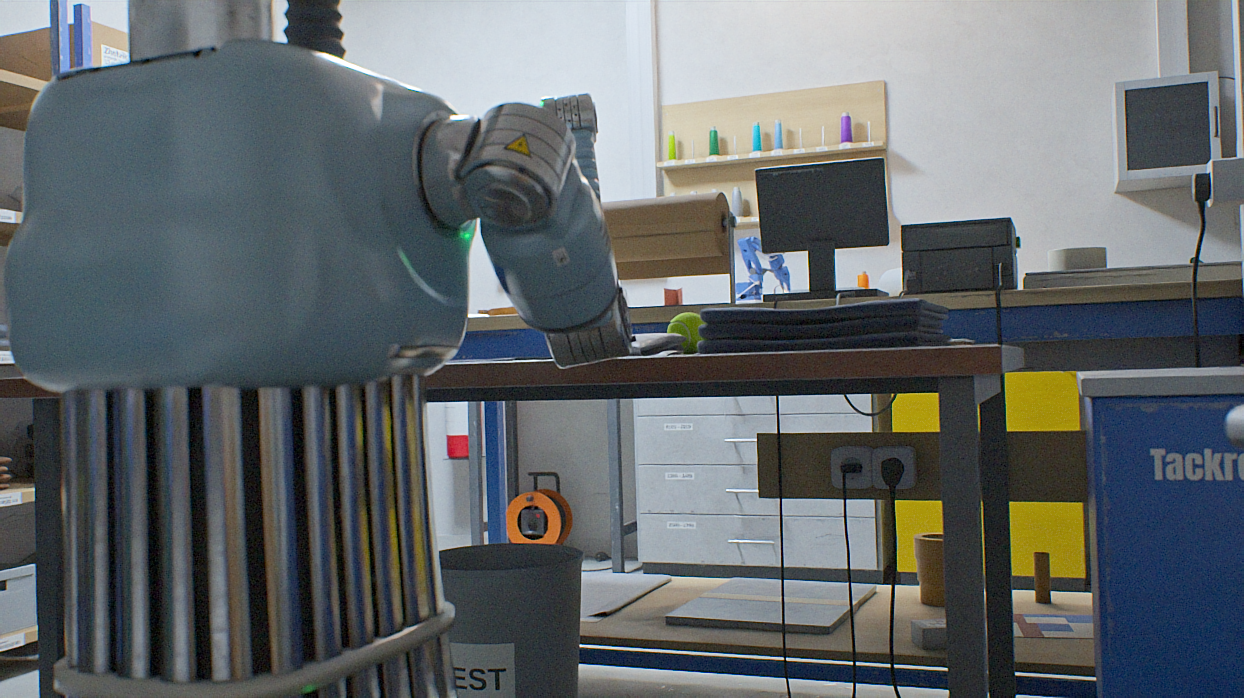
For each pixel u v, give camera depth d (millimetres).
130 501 932
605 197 4867
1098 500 1337
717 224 2225
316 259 923
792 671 2151
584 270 1147
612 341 1295
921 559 2535
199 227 883
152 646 934
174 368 894
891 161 4441
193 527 924
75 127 947
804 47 4564
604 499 4863
